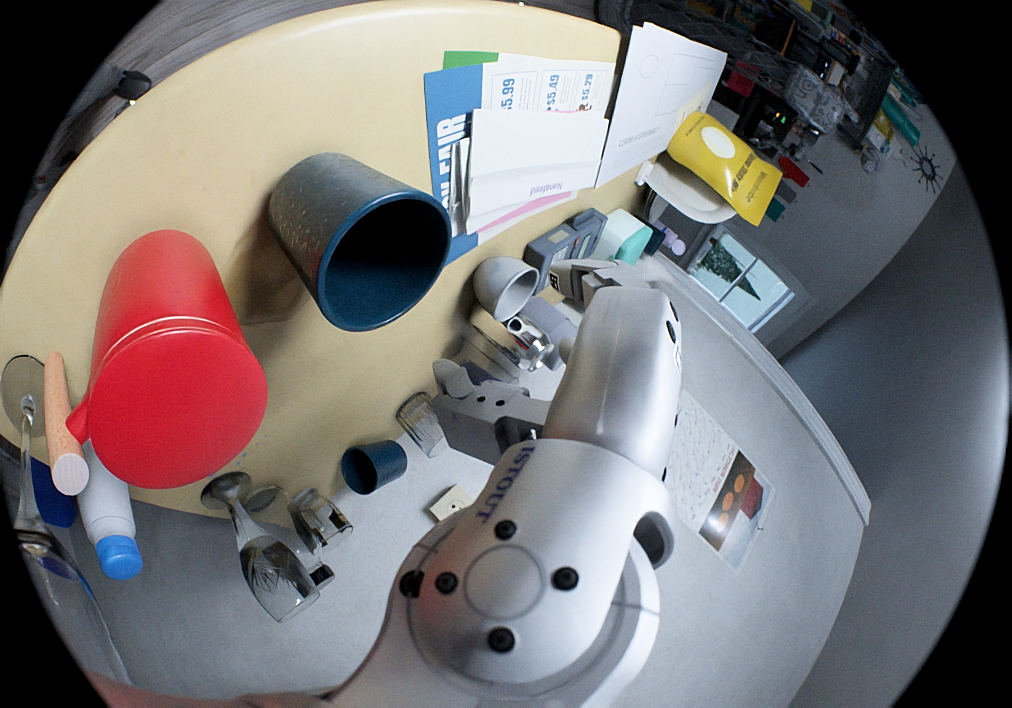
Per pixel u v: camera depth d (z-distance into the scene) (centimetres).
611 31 18.5
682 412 69.5
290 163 13.4
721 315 85.1
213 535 45.0
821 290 168.0
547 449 7.3
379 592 47.5
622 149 39.1
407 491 56.8
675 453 64.8
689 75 31.0
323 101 11.6
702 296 87.2
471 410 12.2
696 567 53.7
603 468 6.5
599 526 5.4
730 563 53.7
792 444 69.4
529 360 43.4
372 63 11.4
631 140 38.5
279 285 19.3
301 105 10.8
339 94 11.9
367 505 54.6
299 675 35.4
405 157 19.6
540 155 28.0
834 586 47.4
